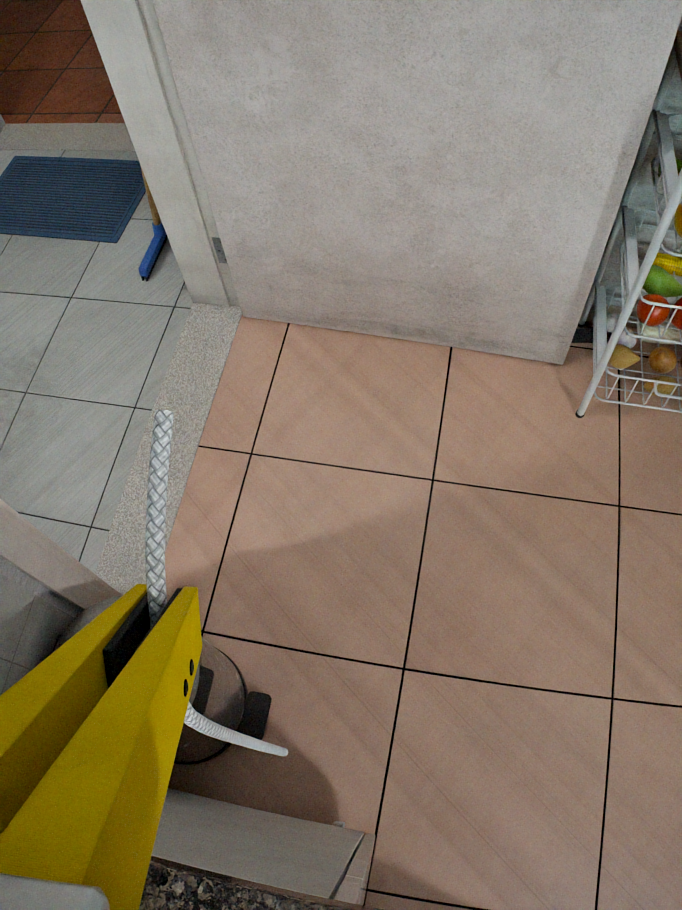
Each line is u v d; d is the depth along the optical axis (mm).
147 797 106
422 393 1657
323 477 1564
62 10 2753
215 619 1418
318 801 1234
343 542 1486
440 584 1429
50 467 1615
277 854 608
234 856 540
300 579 1451
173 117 1285
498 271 1430
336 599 1426
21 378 1751
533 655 1344
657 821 1172
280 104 1168
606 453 1552
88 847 78
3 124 2325
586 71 979
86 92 2392
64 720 117
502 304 1520
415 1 944
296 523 1513
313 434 1619
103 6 1080
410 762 1260
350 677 1346
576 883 1132
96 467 1608
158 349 1767
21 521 916
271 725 1308
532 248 1347
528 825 1189
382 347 1729
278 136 1235
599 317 1517
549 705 1294
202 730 192
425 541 1477
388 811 1218
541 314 1518
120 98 1259
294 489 1553
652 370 1655
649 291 1332
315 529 1504
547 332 1568
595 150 1104
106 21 1106
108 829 84
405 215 1349
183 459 1602
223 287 1740
